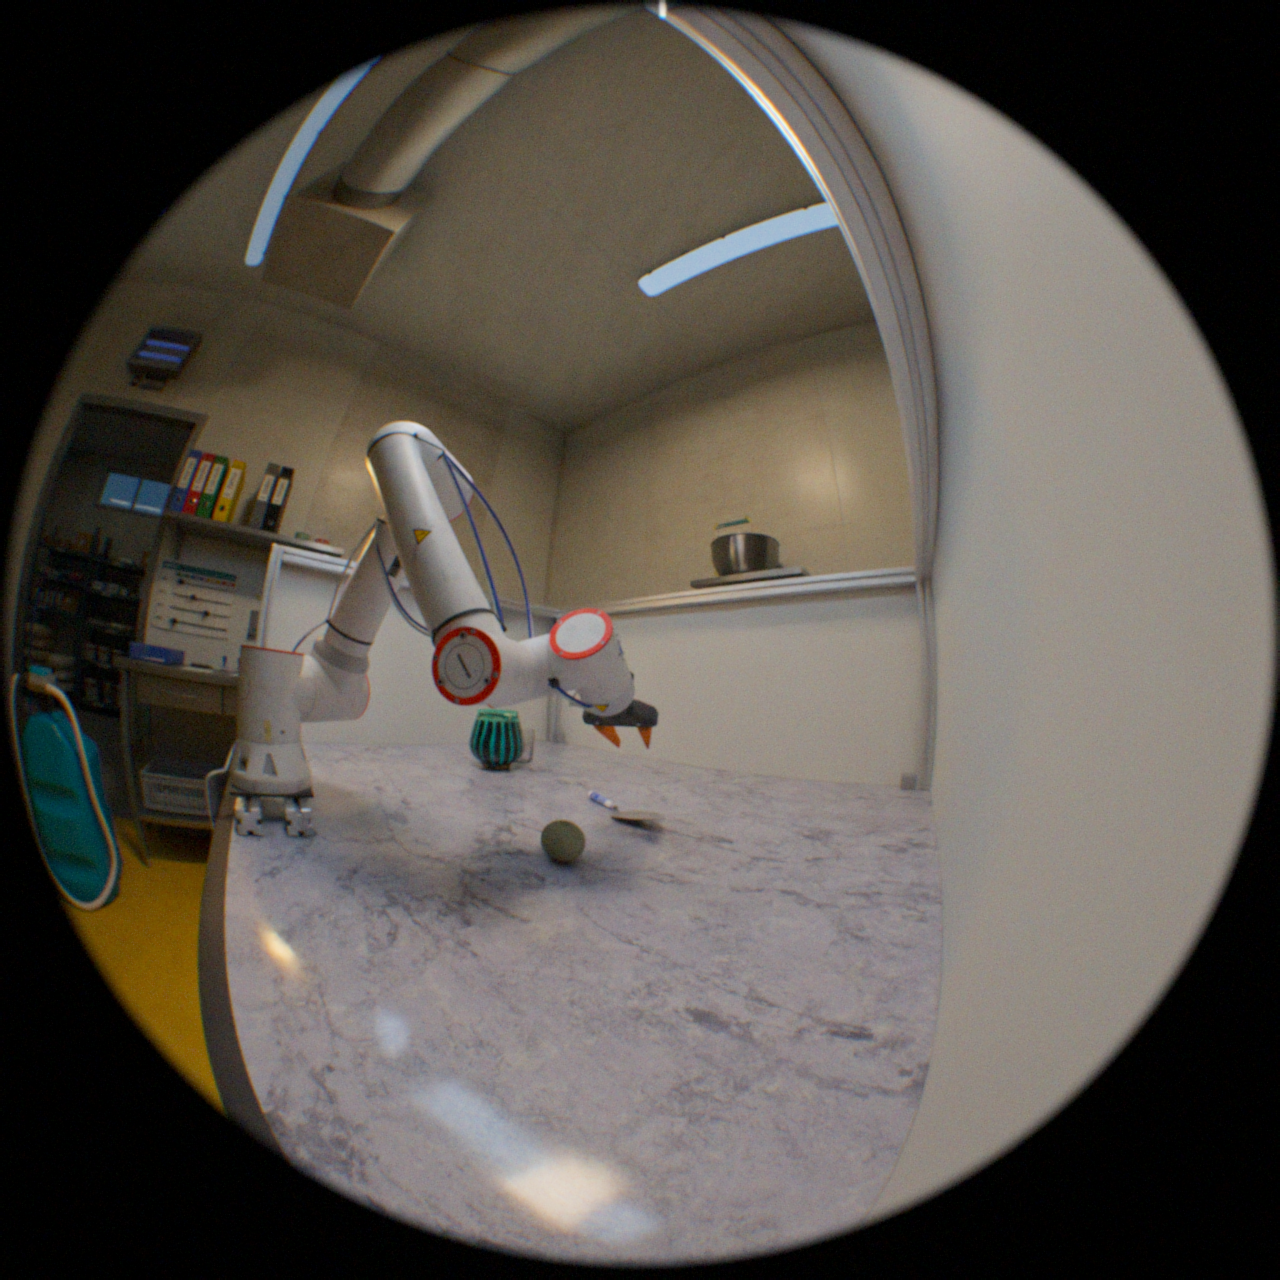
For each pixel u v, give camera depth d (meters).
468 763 1.006
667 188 0.964
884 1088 0.079
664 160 0.794
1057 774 0.091
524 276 1.517
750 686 1.131
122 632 1.523
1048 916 0.060
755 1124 0.080
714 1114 0.093
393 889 0.312
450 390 2.285
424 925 0.265
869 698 0.909
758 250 1.292
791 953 0.260
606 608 1.488
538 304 1.748
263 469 1.346
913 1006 0.146
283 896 0.217
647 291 1.604
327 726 0.929
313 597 0.917
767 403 2.003
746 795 0.847
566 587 2.867
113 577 1.516
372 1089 0.066
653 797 0.829
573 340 2.083
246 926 0.146
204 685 0.885
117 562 1.403
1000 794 0.172
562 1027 0.172
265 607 0.772
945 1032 0.094
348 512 1.805
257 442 1.282
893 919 0.279
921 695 0.793
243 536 1.179
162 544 0.880
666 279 1.507
